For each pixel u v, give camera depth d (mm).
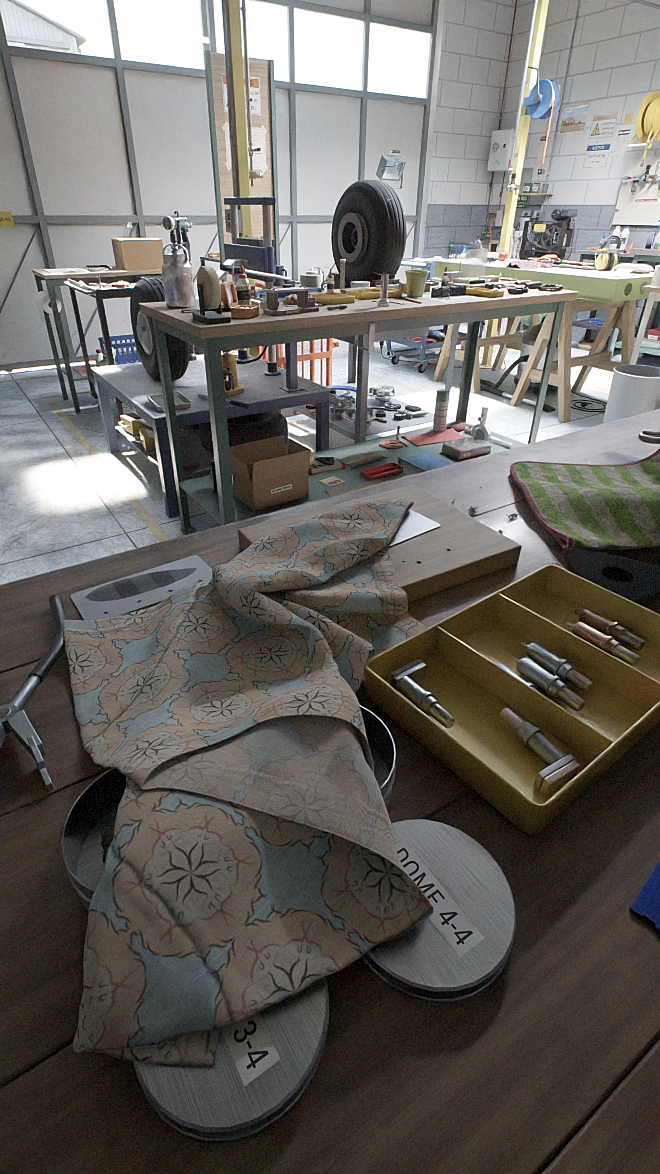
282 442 2248
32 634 415
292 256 5568
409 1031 216
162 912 223
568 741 326
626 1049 212
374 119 5411
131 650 395
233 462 2105
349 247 2641
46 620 429
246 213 2988
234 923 228
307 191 5383
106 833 272
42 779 310
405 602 400
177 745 285
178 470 2308
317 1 4729
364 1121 195
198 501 2177
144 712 333
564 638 385
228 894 234
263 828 256
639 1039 214
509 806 284
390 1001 224
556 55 5342
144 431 2875
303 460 2122
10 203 4220
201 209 4916
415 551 483
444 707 353
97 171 4410
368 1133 192
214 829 249
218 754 284
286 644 390
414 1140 191
